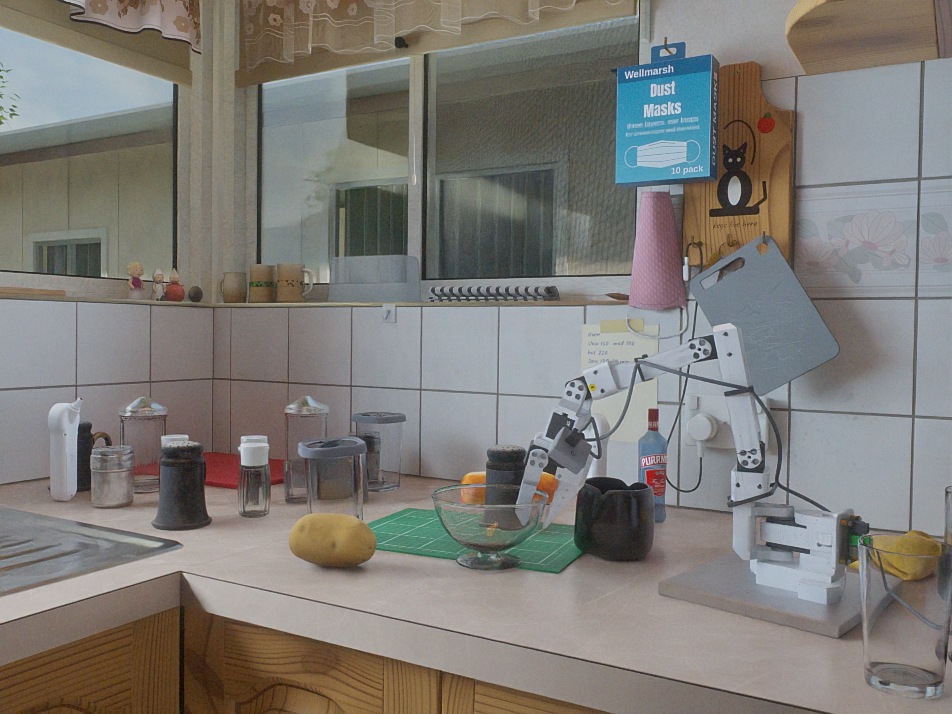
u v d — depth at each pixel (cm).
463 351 145.1
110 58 149.4
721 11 123.1
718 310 117.7
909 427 111.2
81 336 148.6
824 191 116.0
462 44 141.4
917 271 110.7
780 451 84.7
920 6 91.6
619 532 95.1
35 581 84.4
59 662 80.7
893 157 111.7
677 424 126.7
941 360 109.3
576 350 134.6
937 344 109.5
